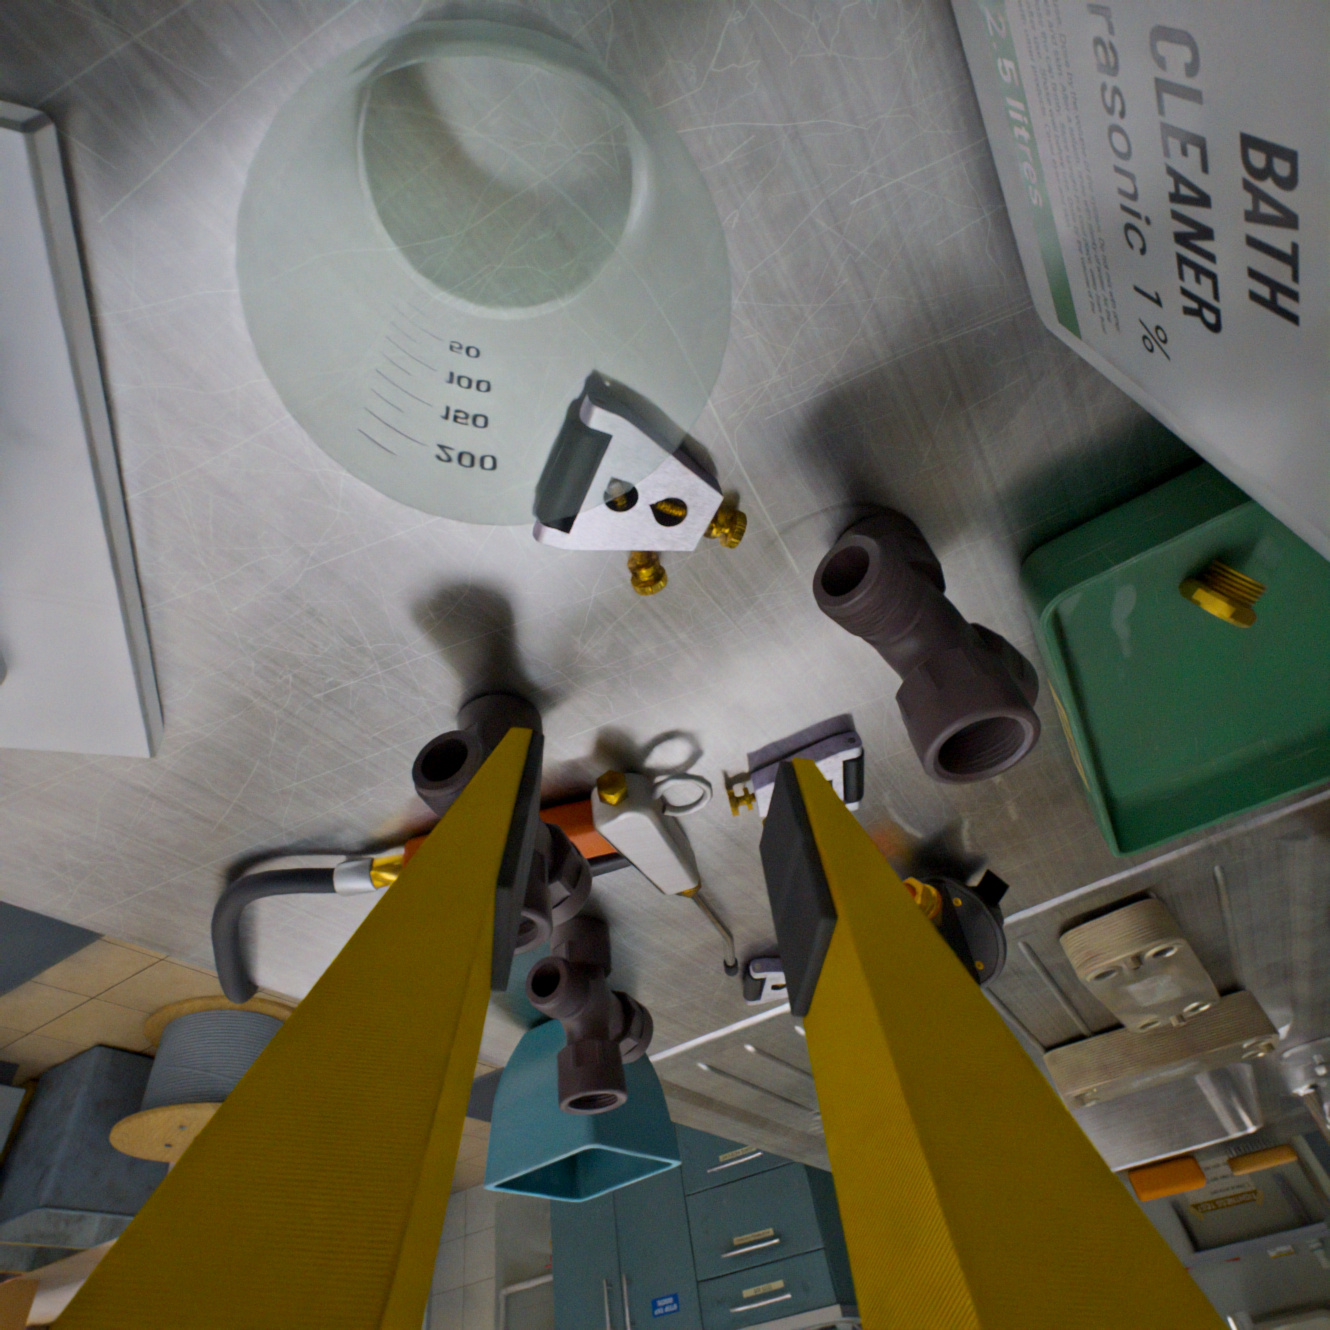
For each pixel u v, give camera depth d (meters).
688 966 0.491
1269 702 0.372
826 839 0.100
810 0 0.168
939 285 0.215
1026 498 0.271
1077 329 0.188
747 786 0.365
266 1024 2.311
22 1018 2.179
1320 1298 2.260
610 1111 0.453
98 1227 2.356
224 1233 0.051
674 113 0.179
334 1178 0.055
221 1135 0.056
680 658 0.301
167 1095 2.104
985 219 0.204
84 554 0.220
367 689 0.290
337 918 0.396
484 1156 3.670
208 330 0.197
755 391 0.229
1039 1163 0.063
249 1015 2.285
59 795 0.306
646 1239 2.815
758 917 0.458
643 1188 2.921
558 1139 0.442
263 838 0.342
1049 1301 0.054
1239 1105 1.188
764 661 0.309
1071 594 0.263
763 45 0.172
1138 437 0.259
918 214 0.201
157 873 0.349
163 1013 2.234
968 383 0.237
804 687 0.323
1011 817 0.420
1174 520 0.257
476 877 0.085
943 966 0.082
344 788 0.327
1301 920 0.597
